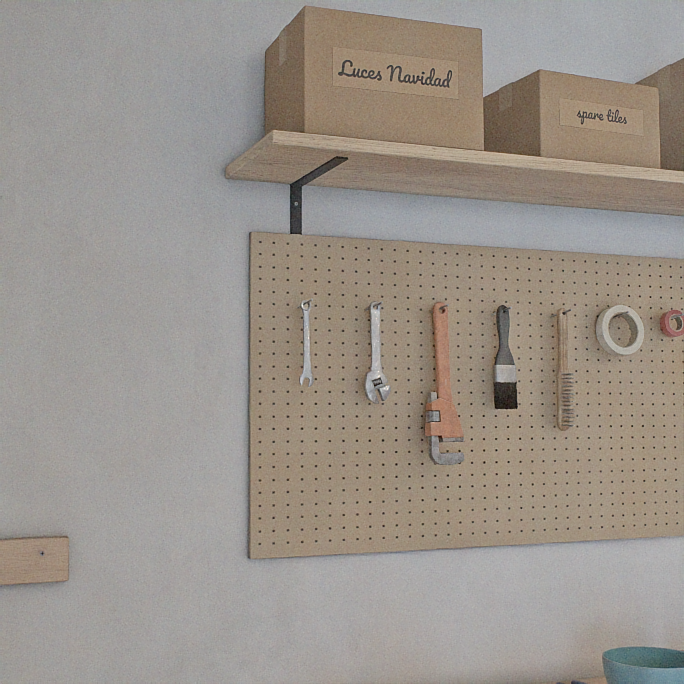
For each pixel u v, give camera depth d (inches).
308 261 86.38
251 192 85.59
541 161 81.99
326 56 76.52
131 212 81.88
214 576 82.38
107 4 82.28
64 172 80.20
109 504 79.79
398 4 91.68
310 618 85.03
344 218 88.46
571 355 95.09
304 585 85.03
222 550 82.75
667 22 102.35
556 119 83.43
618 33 100.12
